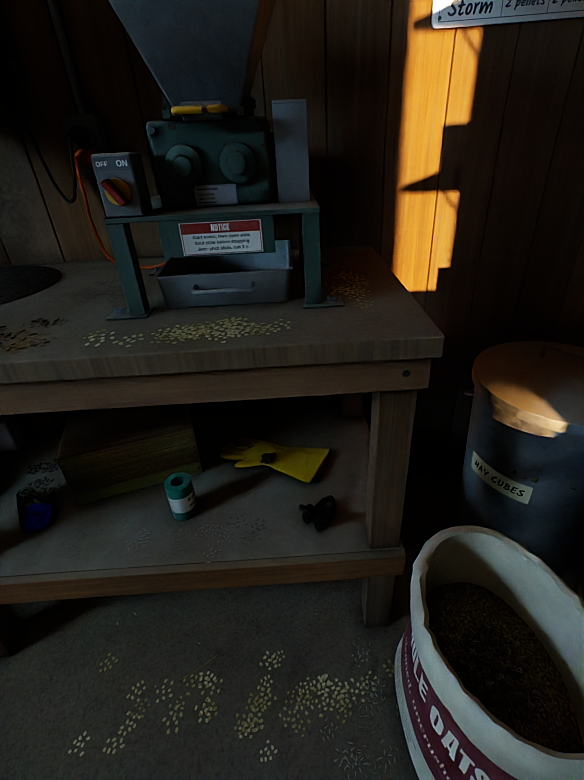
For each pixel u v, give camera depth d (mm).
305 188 696
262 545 919
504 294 1209
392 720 898
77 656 1038
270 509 1008
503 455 1012
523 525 1067
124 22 561
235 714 919
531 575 740
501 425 986
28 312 765
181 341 624
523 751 511
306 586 1175
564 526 1038
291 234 1092
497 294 1208
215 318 698
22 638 1082
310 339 611
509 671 717
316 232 663
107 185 589
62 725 917
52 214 1036
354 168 1018
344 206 1063
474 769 612
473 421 1112
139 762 856
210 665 1007
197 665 1008
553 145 1014
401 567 900
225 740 880
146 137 963
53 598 894
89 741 890
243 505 1022
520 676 705
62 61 885
